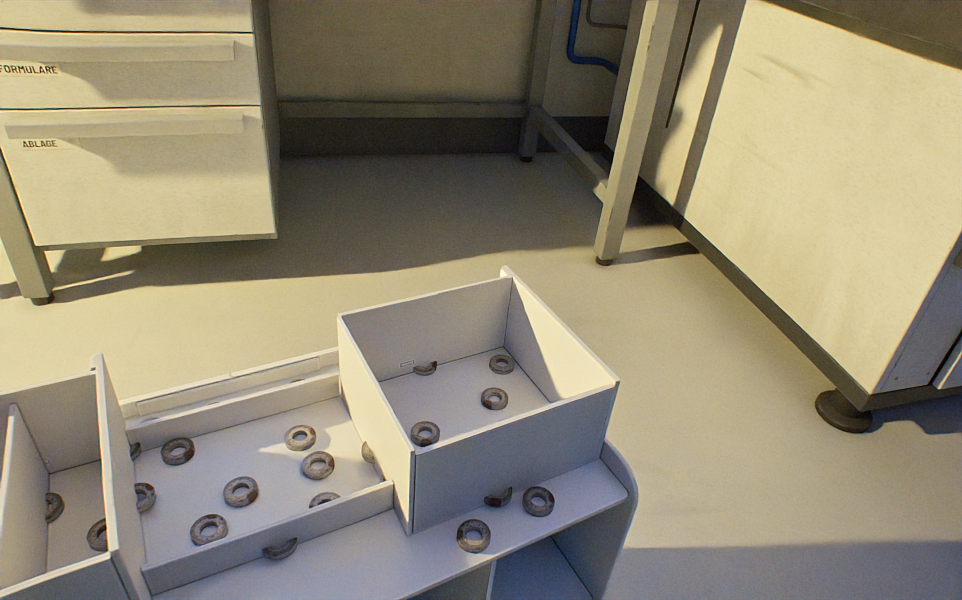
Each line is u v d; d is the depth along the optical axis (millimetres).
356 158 1868
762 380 1185
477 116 1845
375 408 404
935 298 907
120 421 408
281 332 1174
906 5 854
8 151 1002
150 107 1027
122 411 451
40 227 1083
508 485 423
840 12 964
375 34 1710
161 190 1106
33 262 1120
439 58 1791
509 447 400
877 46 938
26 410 374
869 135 969
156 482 412
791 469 1007
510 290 523
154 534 381
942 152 852
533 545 553
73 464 410
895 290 946
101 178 1066
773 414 1110
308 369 510
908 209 913
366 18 1681
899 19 866
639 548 863
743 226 1281
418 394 497
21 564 318
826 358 1093
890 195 941
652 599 803
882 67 933
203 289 1263
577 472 452
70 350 1081
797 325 1157
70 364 1053
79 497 393
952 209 845
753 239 1255
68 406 387
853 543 896
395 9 1687
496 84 1877
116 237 1131
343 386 477
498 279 510
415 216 1601
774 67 1159
